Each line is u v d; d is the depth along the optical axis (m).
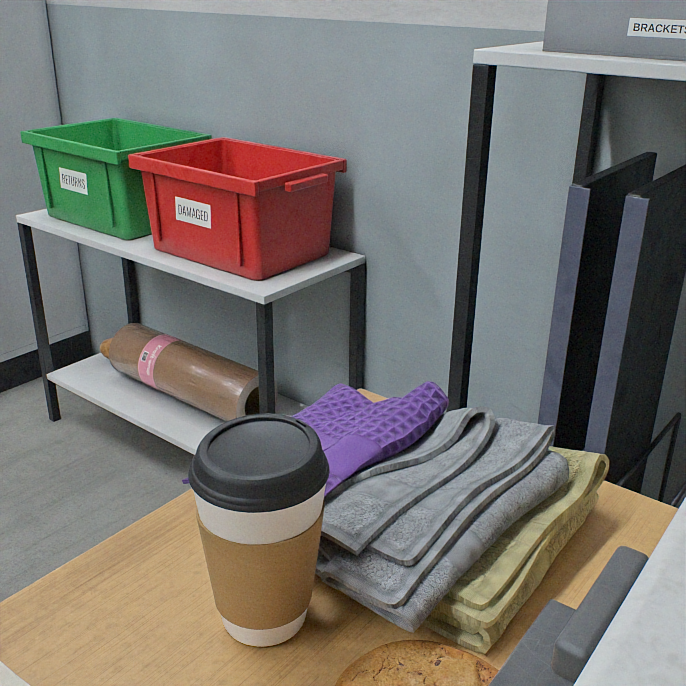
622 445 1.324
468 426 0.505
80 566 0.456
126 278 2.428
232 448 0.377
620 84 1.371
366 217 1.811
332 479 0.458
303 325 2.054
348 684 0.370
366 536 0.414
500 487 0.442
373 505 0.435
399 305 1.834
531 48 1.087
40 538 1.870
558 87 1.440
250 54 1.870
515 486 0.451
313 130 1.826
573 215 1.109
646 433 1.434
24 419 2.364
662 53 0.958
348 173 1.803
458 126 1.591
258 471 0.360
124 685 0.380
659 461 1.553
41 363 2.281
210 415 2.081
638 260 1.073
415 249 1.755
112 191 1.875
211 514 0.362
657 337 1.312
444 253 1.710
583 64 0.981
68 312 2.626
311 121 1.821
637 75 0.946
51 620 0.418
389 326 1.873
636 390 1.299
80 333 2.687
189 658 0.396
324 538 0.445
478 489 0.436
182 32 1.986
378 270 1.839
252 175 1.926
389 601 0.387
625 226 1.069
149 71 2.108
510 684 0.291
